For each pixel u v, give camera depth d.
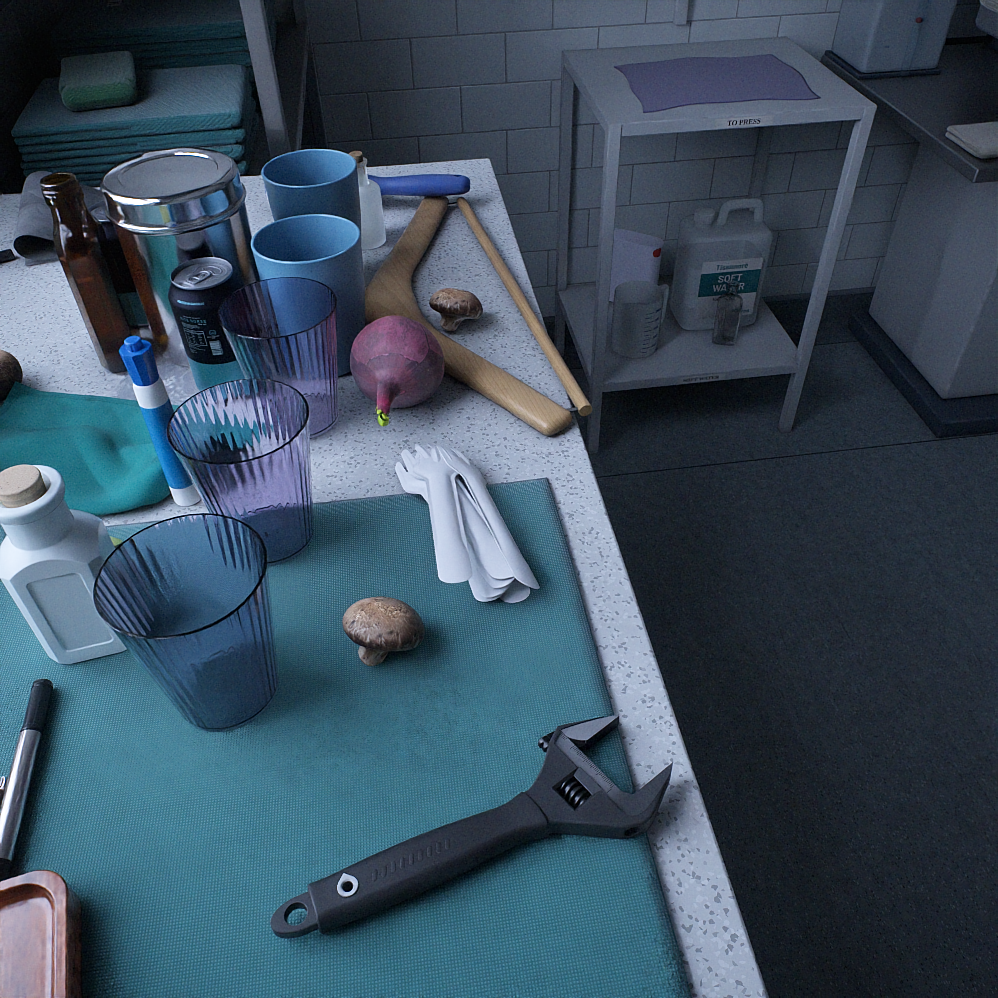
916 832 1.365
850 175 1.662
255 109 1.360
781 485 1.959
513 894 0.417
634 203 2.111
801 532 1.850
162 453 0.590
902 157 2.129
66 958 0.380
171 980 0.392
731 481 1.972
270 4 1.589
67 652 0.513
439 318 0.805
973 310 1.944
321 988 0.389
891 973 1.217
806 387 2.229
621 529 1.866
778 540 1.834
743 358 1.978
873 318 2.363
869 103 1.584
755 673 1.589
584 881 0.420
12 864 0.433
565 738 0.465
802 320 2.415
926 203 2.072
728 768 1.451
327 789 0.459
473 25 1.794
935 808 1.393
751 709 1.533
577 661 0.515
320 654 0.524
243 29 1.276
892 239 2.230
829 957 1.234
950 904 1.284
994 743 1.476
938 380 2.101
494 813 0.431
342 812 0.449
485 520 0.574
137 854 0.435
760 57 1.784
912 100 1.690
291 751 0.476
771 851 1.347
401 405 0.685
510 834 0.424
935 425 2.066
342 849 0.435
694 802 0.453
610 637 0.532
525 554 0.579
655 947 0.398
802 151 2.084
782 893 1.300
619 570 0.572
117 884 0.424
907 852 1.342
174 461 0.595
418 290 0.843
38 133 1.090
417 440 0.675
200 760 0.473
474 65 1.847
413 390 0.670
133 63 1.188
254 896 0.419
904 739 1.485
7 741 0.484
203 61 1.298
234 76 1.219
